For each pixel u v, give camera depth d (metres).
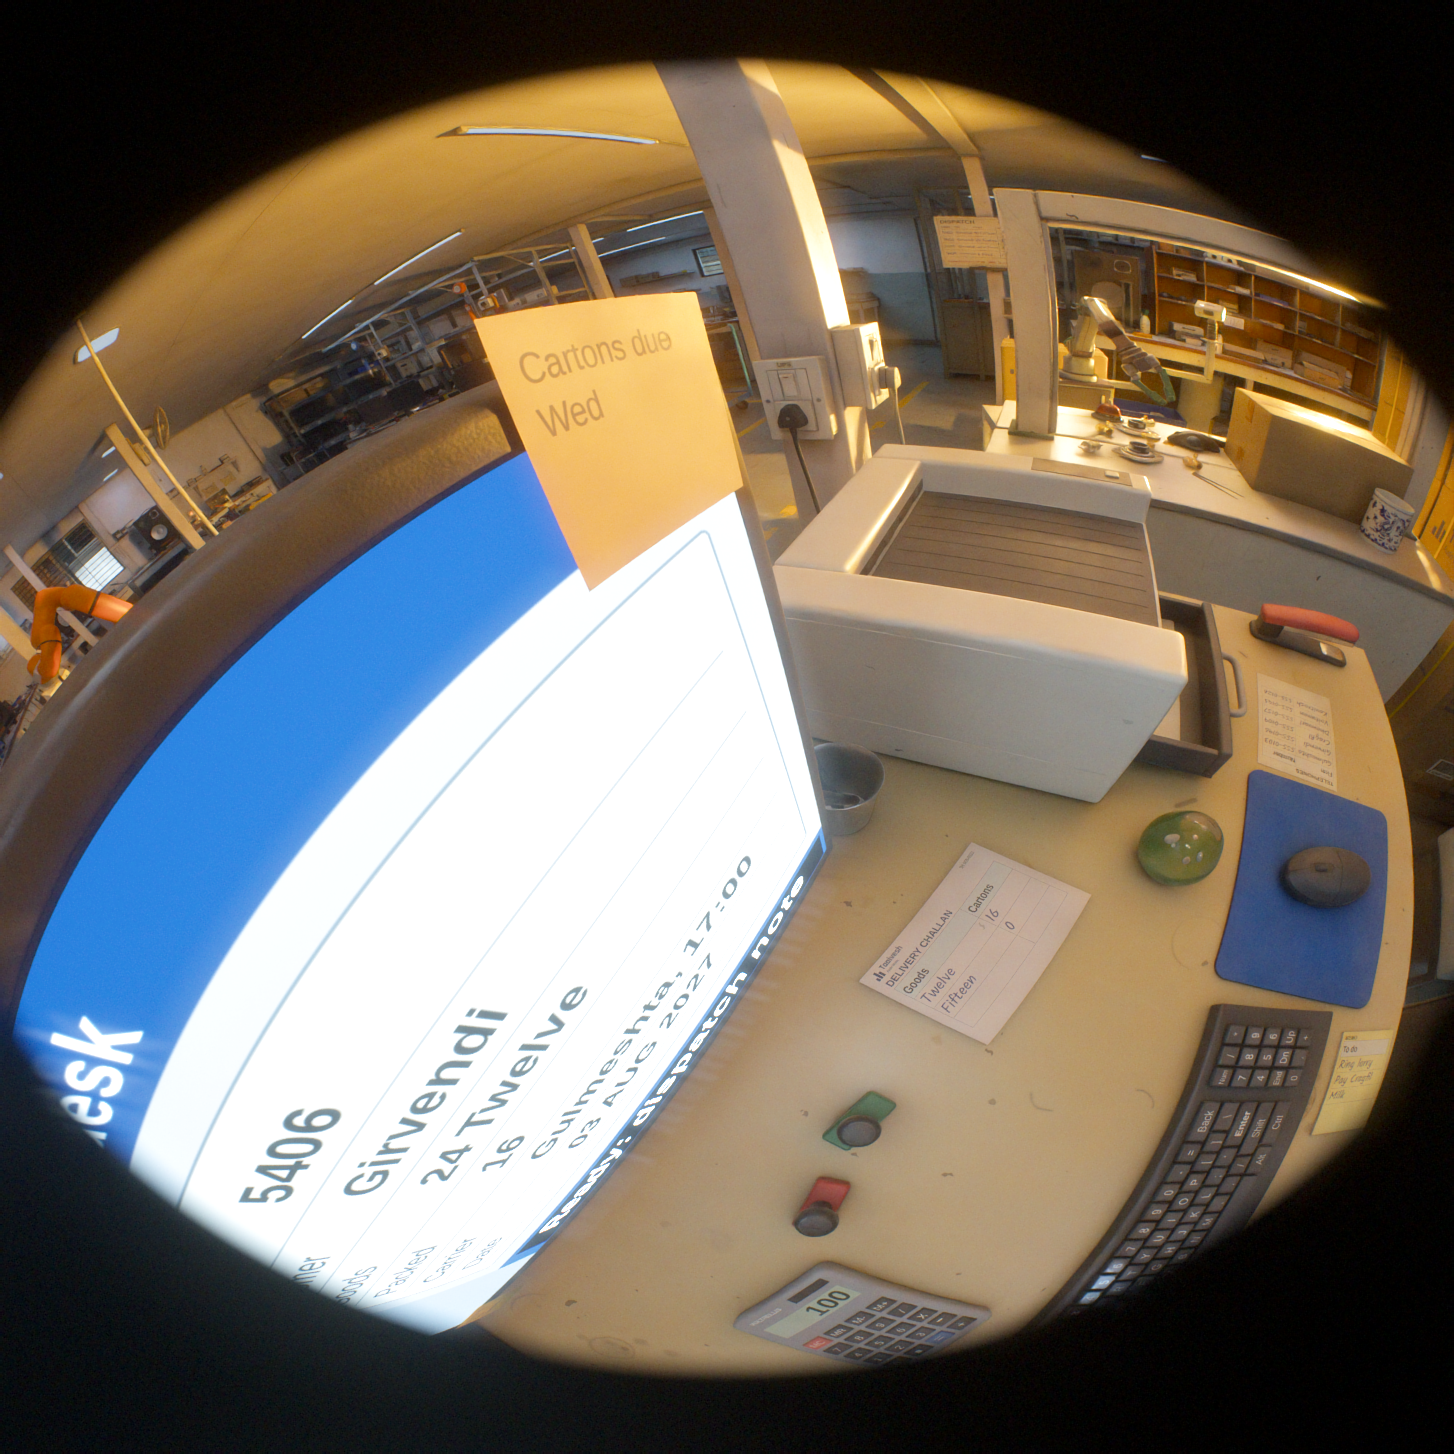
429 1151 0.074
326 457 5.871
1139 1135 0.195
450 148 0.665
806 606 0.343
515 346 0.051
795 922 0.380
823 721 0.451
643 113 0.725
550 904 0.095
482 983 0.083
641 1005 0.144
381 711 0.057
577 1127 0.133
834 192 2.567
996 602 0.312
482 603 0.065
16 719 2.156
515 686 0.074
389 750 0.059
